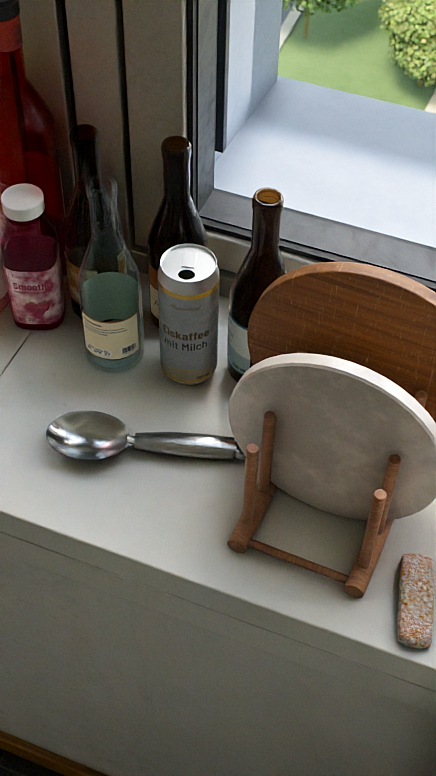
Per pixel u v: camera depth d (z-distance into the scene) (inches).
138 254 46.24
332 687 40.50
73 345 44.05
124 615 42.91
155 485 39.58
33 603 45.48
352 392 33.51
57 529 38.28
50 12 38.75
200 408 41.99
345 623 36.03
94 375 43.01
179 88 39.05
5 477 39.71
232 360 42.05
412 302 33.98
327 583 37.02
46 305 43.29
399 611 35.87
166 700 47.56
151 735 51.38
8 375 42.95
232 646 41.23
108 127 41.66
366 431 34.58
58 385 42.64
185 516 38.72
